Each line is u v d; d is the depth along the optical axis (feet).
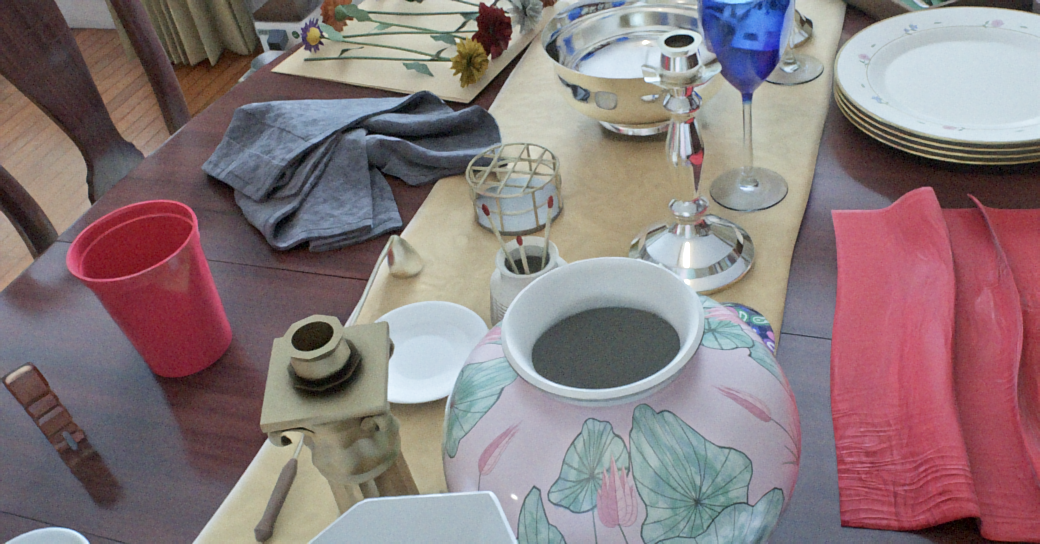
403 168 3.297
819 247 2.743
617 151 3.245
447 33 3.904
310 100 3.585
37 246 3.981
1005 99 3.015
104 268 2.639
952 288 2.447
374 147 3.289
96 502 2.393
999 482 2.076
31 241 3.958
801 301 2.587
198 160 3.593
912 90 3.123
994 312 2.446
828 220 2.829
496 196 2.866
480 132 3.406
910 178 2.926
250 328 2.819
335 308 2.835
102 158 4.267
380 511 1.020
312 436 1.748
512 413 1.585
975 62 3.202
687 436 1.500
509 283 2.488
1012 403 2.213
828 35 3.636
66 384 2.743
